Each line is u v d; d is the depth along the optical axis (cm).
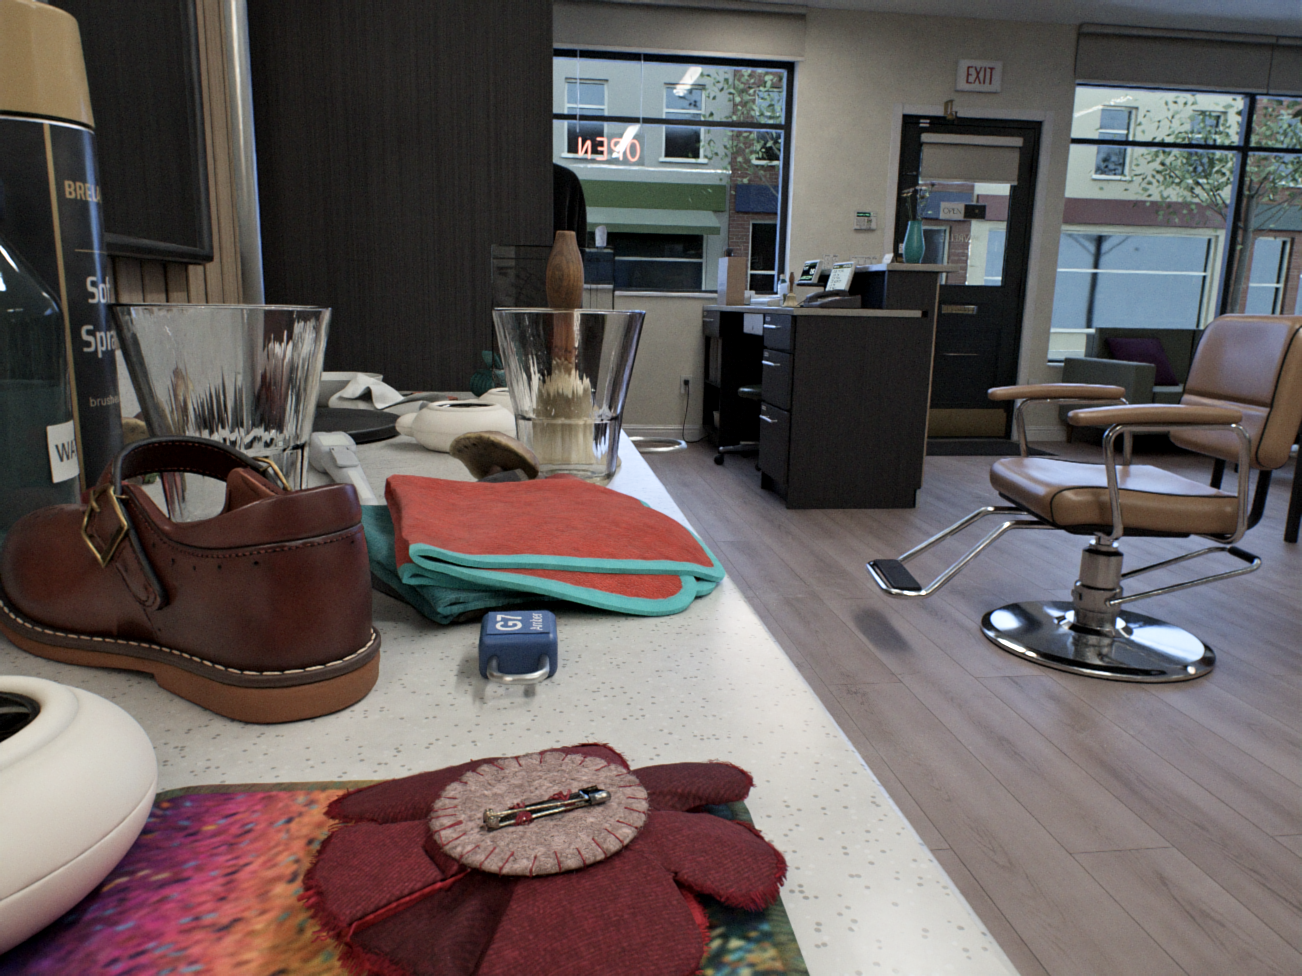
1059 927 138.4
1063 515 227.7
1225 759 191.6
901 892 18.2
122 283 70.1
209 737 23.9
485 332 112.6
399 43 105.0
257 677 24.1
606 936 14.8
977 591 301.9
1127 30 599.7
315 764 22.6
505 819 16.7
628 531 37.7
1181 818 168.9
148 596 25.3
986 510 260.0
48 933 16.1
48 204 41.6
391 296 110.3
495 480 47.4
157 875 17.8
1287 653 252.4
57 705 17.3
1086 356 636.2
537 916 14.9
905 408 414.6
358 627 25.8
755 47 574.5
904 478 421.1
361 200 107.8
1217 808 172.6
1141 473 261.6
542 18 106.5
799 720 25.6
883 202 606.1
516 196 109.9
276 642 24.2
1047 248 626.8
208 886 17.5
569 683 27.7
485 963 14.0
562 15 556.5
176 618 25.5
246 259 72.4
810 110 588.5
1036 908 142.7
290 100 104.7
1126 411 214.7
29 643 28.8
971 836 161.8
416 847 16.5
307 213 107.3
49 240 41.8
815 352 404.1
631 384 608.2
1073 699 219.7
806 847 19.6
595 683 27.8
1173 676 230.1
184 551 24.7
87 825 15.7
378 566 35.0
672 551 37.1
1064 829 164.6
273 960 15.6
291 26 103.3
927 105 596.0
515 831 16.5
